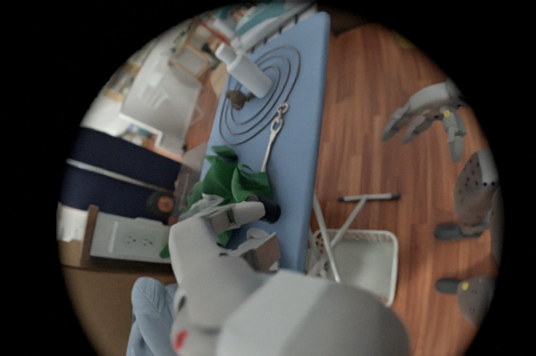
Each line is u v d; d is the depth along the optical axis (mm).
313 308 65
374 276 984
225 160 449
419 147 955
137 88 2625
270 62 420
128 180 1215
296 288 76
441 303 775
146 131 3113
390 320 62
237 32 481
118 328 446
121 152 1193
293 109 335
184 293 100
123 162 1206
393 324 62
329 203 1242
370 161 1120
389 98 1104
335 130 1320
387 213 1008
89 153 1038
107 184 1138
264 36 478
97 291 414
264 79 374
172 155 3569
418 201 920
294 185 299
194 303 83
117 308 448
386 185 1037
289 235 286
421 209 905
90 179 1057
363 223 1080
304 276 83
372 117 1158
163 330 256
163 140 2856
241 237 356
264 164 347
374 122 1144
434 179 887
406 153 994
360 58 1290
